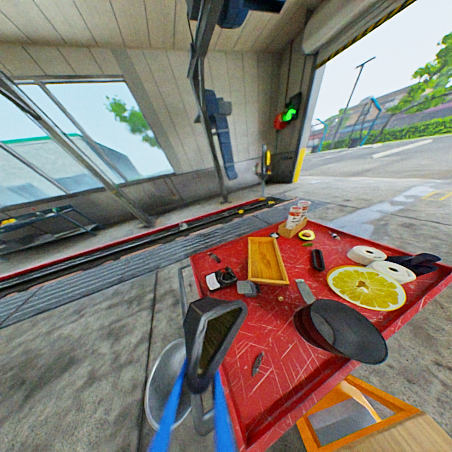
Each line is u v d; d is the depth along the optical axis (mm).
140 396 630
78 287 1427
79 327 1006
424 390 509
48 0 1240
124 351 809
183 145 2864
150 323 935
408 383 529
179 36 1818
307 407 214
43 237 2575
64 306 1222
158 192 3322
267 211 2377
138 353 787
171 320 927
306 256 531
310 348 290
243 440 200
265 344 310
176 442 506
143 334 877
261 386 255
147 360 749
